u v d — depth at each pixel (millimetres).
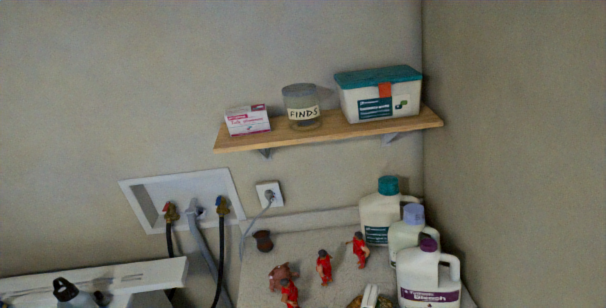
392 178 1215
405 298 1033
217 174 1300
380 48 1093
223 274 1582
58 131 1190
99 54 1066
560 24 529
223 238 1386
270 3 1013
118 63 1082
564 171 582
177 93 1140
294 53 1090
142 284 1174
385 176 1231
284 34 1059
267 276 1253
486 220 895
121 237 1444
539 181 652
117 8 1003
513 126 698
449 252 1220
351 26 1056
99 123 1181
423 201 1393
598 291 564
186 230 1440
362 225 1289
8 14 1000
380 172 1333
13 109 1143
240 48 1075
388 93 999
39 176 1277
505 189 775
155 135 1213
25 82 1100
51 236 1425
